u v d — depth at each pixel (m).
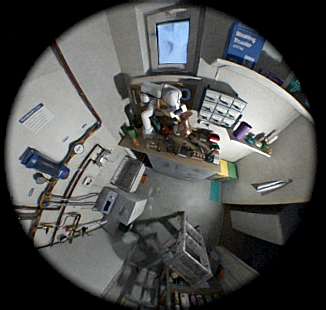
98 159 0.584
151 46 0.288
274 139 0.322
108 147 0.678
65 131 0.264
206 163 0.614
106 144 0.643
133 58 0.347
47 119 0.146
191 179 1.059
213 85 0.388
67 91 0.187
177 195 1.215
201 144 0.739
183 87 0.484
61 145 0.257
